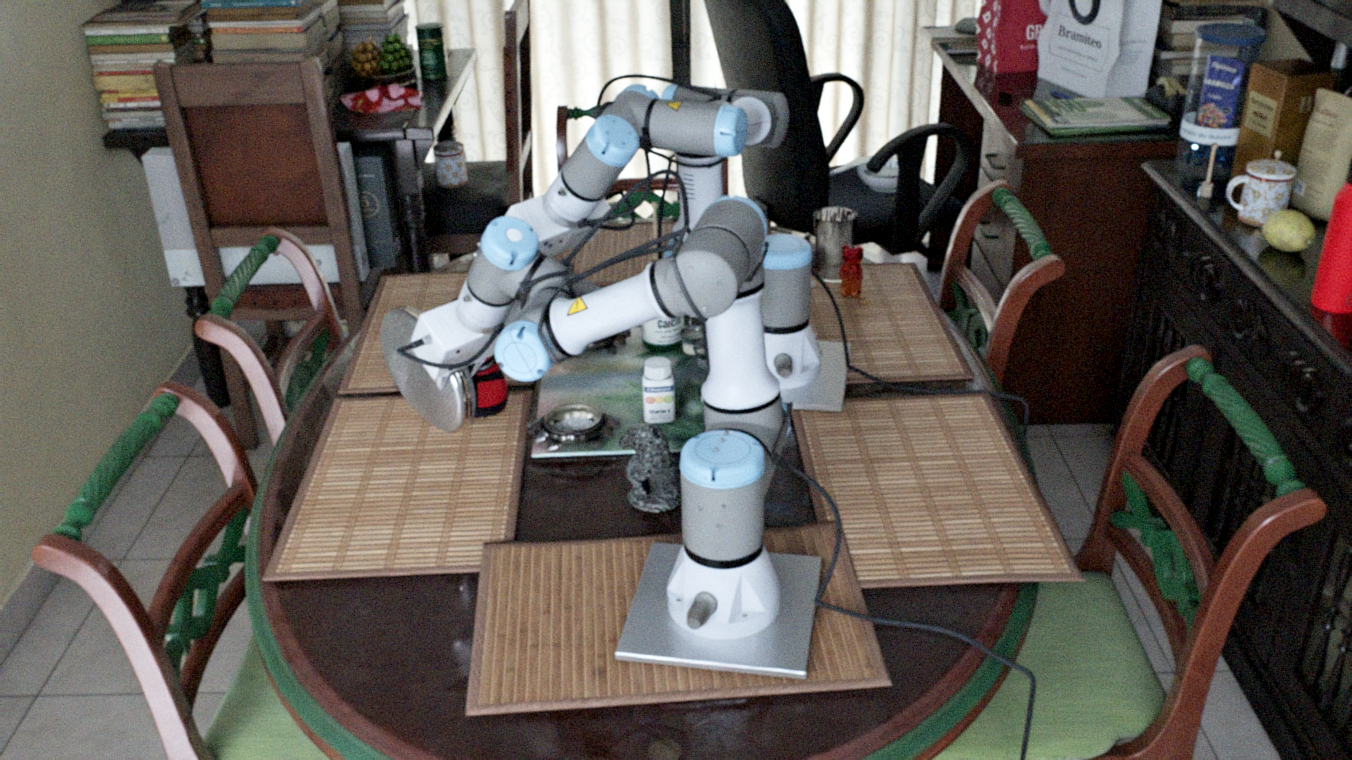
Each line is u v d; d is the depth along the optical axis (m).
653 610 1.432
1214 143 2.481
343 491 1.691
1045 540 1.557
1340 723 2.007
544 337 1.327
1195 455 2.548
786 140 3.207
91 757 2.318
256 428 3.365
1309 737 2.113
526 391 1.923
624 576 1.513
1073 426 3.268
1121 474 1.916
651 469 1.623
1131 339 2.907
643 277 1.284
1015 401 3.242
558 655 1.390
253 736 1.706
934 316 2.117
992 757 1.665
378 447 1.789
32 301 2.718
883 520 1.601
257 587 1.543
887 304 2.163
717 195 1.818
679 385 1.919
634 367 1.974
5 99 2.626
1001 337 2.187
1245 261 2.270
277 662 1.428
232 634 2.618
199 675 1.721
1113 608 1.904
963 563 1.518
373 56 3.308
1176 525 1.754
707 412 1.434
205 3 2.946
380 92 3.144
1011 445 1.751
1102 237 3.025
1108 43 3.118
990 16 3.440
